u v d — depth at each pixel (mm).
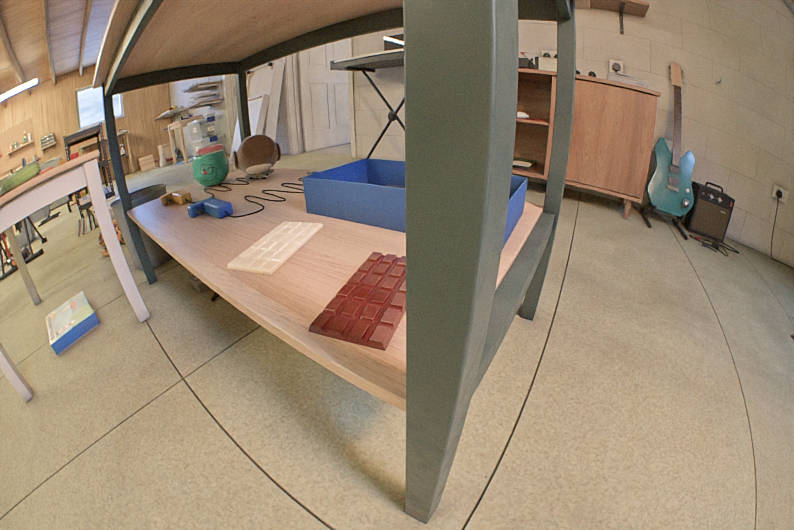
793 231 794
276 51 770
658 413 414
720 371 448
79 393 417
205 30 464
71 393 408
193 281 814
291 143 3109
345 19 601
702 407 387
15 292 747
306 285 342
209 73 809
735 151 989
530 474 373
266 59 807
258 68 2723
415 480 249
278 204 619
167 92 4501
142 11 213
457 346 140
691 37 851
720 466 257
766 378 362
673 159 1167
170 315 714
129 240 868
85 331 592
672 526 213
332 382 555
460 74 86
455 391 156
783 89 496
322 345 258
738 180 1043
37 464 207
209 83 3248
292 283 346
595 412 453
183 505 295
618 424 419
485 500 345
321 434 453
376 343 252
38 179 326
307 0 438
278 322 284
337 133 3571
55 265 1017
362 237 454
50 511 144
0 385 296
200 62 738
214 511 302
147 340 616
